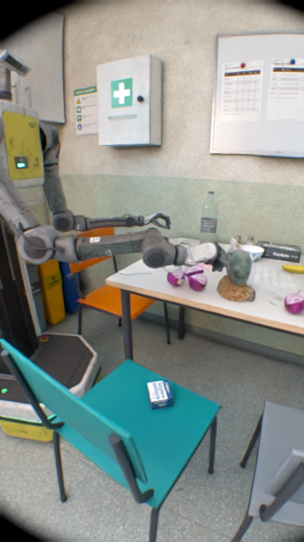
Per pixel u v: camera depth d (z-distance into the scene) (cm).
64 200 118.2
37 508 82.6
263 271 113.8
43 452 105.1
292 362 164.5
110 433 39.9
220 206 148.9
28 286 146.1
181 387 89.7
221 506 88.6
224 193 145.2
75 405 43.2
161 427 74.8
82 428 50.4
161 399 79.8
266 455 66.7
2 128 68.0
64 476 96.4
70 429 72.7
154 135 141.0
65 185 193.6
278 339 163.3
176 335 190.0
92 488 93.1
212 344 181.5
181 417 78.3
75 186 189.7
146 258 69.6
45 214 211.4
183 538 77.8
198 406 82.4
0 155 72.0
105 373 153.0
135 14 126.2
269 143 124.8
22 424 102.6
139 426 74.9
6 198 64.7
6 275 103.7
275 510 43.1
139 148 157.1
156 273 108.3
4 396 102.2
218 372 156.7
